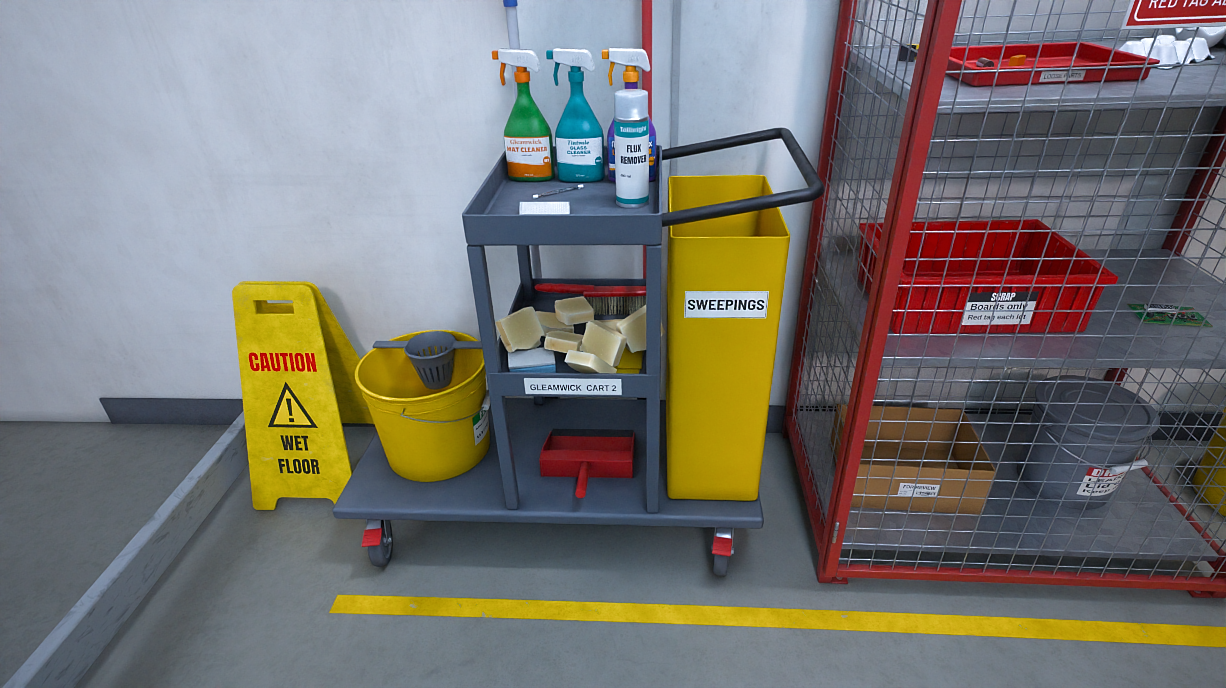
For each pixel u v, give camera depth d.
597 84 1.595
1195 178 1.616
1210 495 1.791
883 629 1.514
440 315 1.956
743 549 1.715
